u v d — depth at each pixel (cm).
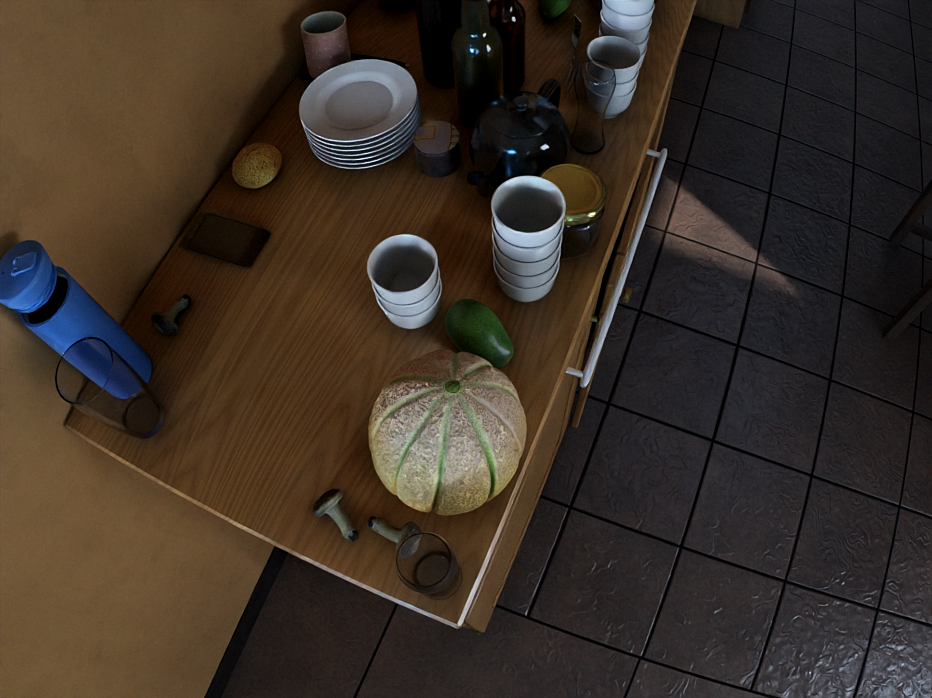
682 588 156.5
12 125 54.0
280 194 88.8
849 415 173.2
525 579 160.1
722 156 215.4
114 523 91.9
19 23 49.8
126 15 62.5
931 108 226.8
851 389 176.6
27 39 51.5
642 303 192.1
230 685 150.0
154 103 73.2
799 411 174.8
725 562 158.7
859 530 158.7
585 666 149.7
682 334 187.0
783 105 226.5
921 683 138.2
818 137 218.9
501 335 73.3
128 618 101.4
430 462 56.7
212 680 141.7
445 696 148.2
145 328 80.7
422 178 88.6
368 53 100.9
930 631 143.9
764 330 186.2
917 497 160.8
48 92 56.8
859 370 178.9
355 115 86.1
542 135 77.5
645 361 183.9
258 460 72.5
